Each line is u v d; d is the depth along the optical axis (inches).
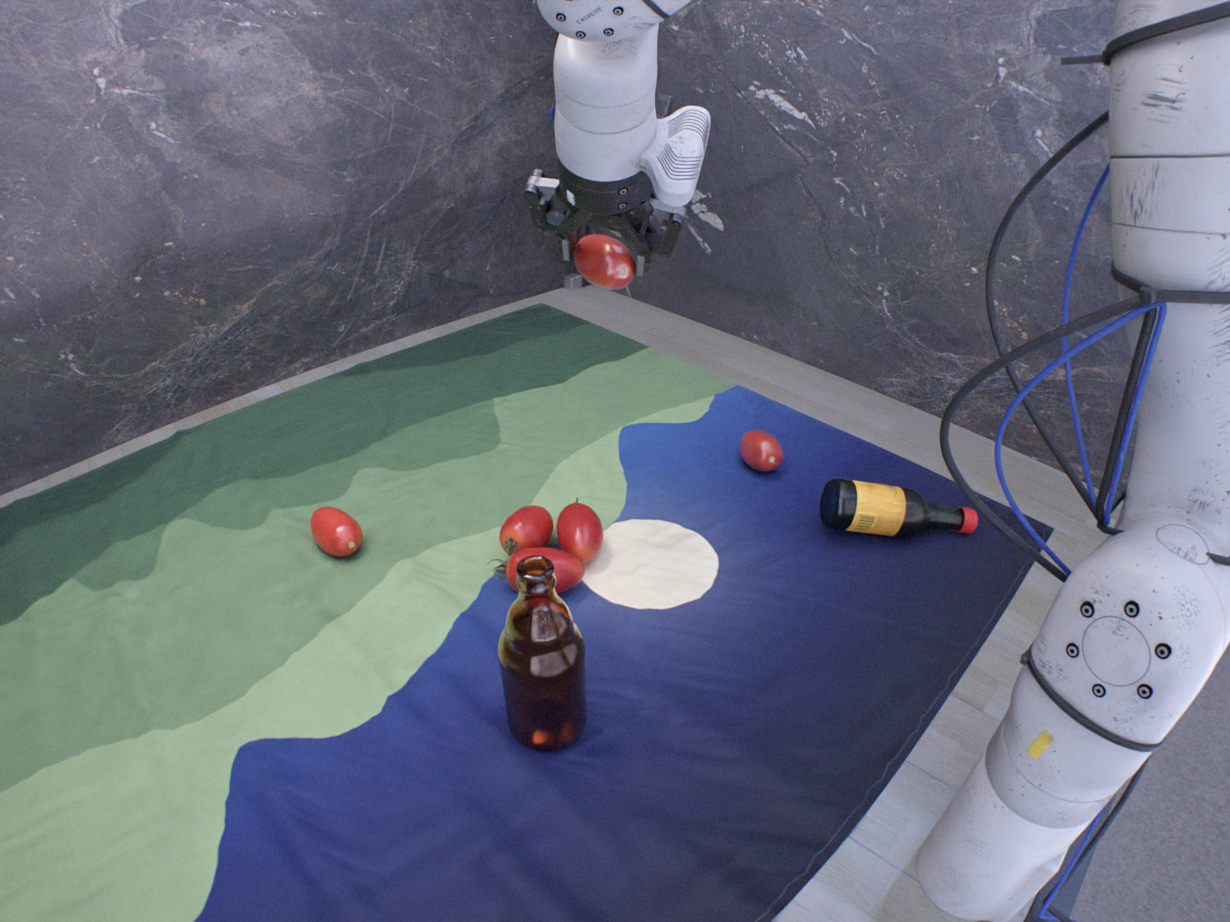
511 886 17.78
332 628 26.25
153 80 30.81
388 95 41.93
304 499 33.71
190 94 32.71
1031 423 37.77
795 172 43.18
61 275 31.30
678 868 18.67
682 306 54.46
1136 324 10.89
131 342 36.01
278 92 36.58
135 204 33.07
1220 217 8.43
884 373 44.06
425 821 19.73
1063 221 32.23
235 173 36.91
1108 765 11.92
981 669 25.12
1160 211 9.17
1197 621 9.99
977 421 40.39
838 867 18.54
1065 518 33.39
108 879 16.31
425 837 19.24
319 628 26.33
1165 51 8.61
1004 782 14.39
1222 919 38.17
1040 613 27.56
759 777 21.29
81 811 17.96
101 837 17.34
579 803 20.54
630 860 18.94
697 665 25.73
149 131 31.91
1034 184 13.90
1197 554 10.90
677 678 25.17
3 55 25.75
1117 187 10.13
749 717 23.66
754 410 42.31
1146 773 47.85
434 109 44.78
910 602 28.47
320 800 19.92
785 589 29.26
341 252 44.43
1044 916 15.89
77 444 35.30
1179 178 8.71
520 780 21.21
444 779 21.13
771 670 25.50
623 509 33.83
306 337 45.00
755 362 48.11
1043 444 37.59
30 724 20.26
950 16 31.86
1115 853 42.23
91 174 30.47
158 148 32.73
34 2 25.79
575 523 29.75
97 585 27.15
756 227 46.97
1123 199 9.97
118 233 32.97
